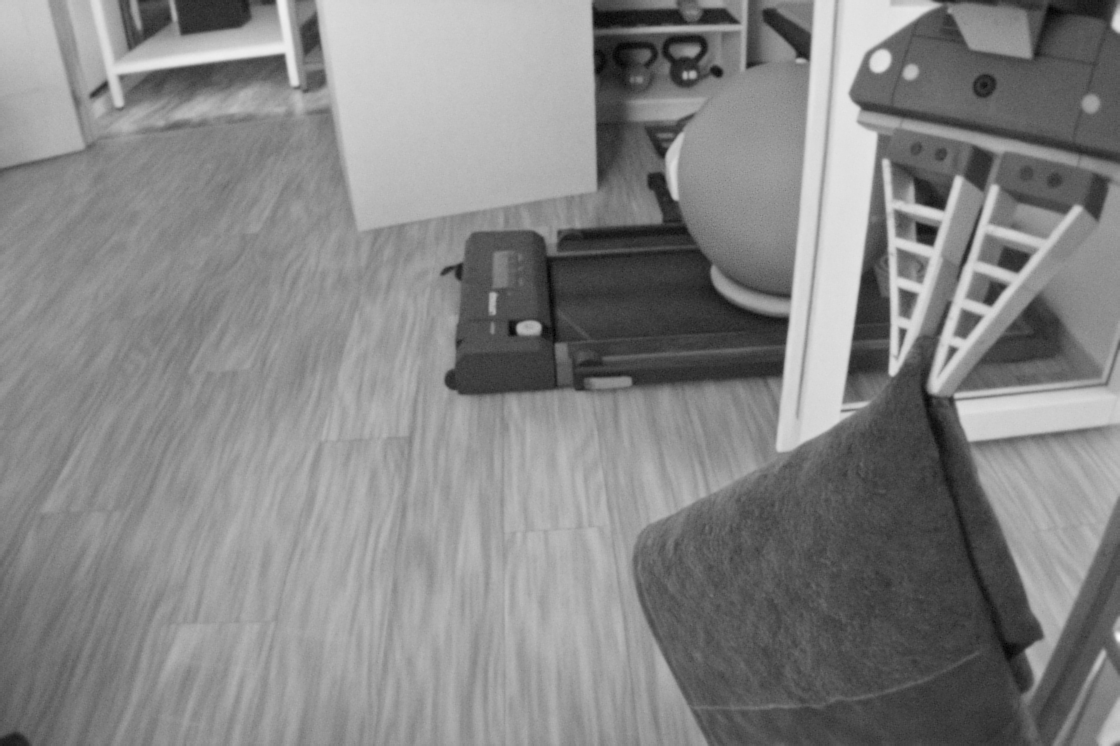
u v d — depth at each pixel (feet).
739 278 6.699
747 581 1.137
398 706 4.439
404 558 5.304
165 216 9.772
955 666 0.970
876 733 1.053
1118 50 0.790
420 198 9.057
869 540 0.975
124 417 6.603
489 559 5.273
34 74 11.292
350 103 8.339
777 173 5.943
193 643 4.795
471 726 4.329
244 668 4.652
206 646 4.778
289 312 7.781
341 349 7.240
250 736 4.296
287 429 6.393
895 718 1.026
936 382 0.939
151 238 9.297
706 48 11.294
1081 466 5.629
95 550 5.419
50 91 11.438
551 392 6.620
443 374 6.875
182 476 6.001
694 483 5.735
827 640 1.055
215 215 9.677
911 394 0.926
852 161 4.599
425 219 9.198
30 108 11.462
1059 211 0.891
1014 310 0.909
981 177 0.952
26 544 5.470
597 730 4.282
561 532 5.432
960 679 0.973
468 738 4.272
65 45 11.454
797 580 1.066
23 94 11.342
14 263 9.069
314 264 8.518
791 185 5.932
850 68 4.318
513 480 5.841
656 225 8.108
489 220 9.113
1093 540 5.070
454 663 4.656
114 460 6.172
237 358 7.209
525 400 6.553
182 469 6.064
